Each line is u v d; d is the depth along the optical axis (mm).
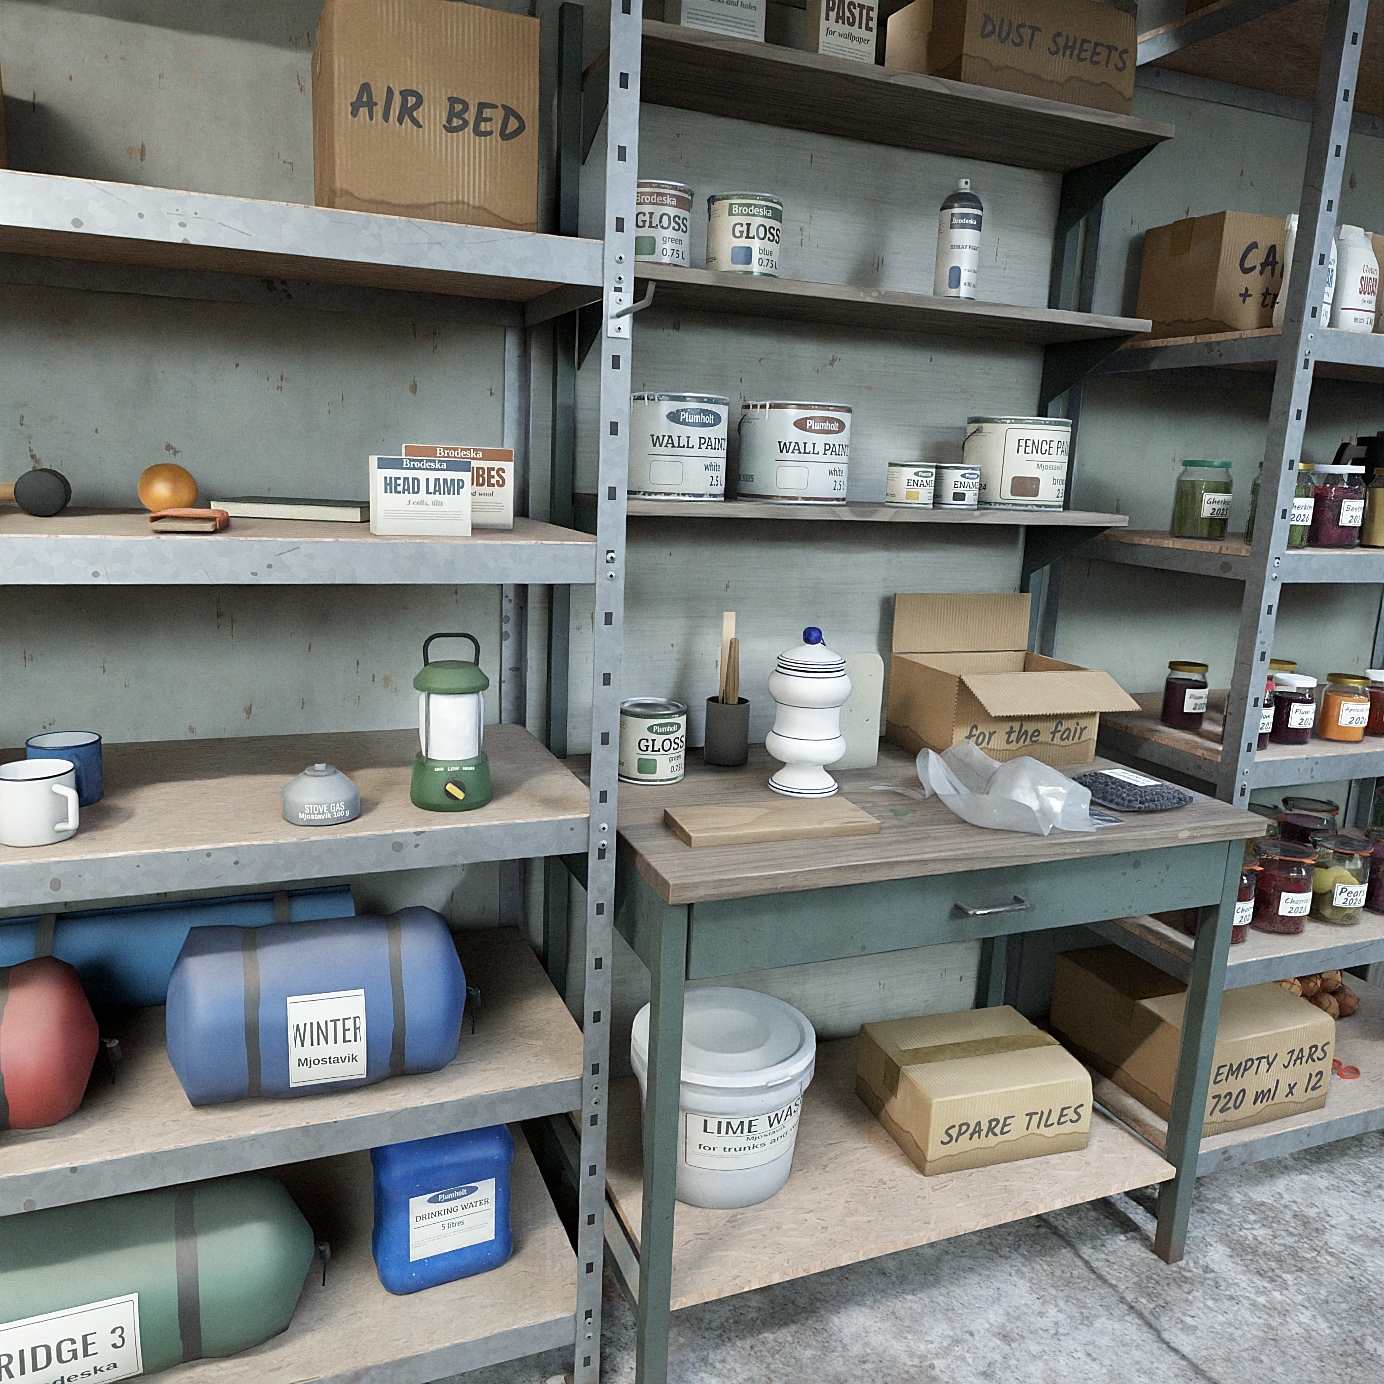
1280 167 2227
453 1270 1578
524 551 1303
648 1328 1506
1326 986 2482
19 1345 1287
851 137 1868
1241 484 2357
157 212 1097
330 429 1663
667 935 1394
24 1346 1288
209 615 1652
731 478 1920
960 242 1745
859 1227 1685
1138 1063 2119
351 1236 1673
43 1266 1335
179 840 1248
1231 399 2300
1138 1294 1821
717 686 1990
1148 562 1976
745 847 1483
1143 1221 2000
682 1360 1647
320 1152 1358
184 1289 1363
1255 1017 2079
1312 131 1647
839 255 1911
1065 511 1963
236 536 1192
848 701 1860
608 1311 1735
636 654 1920
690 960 1412
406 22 1250
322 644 1721
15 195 1051
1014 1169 1842
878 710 1889
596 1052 1470
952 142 1871
